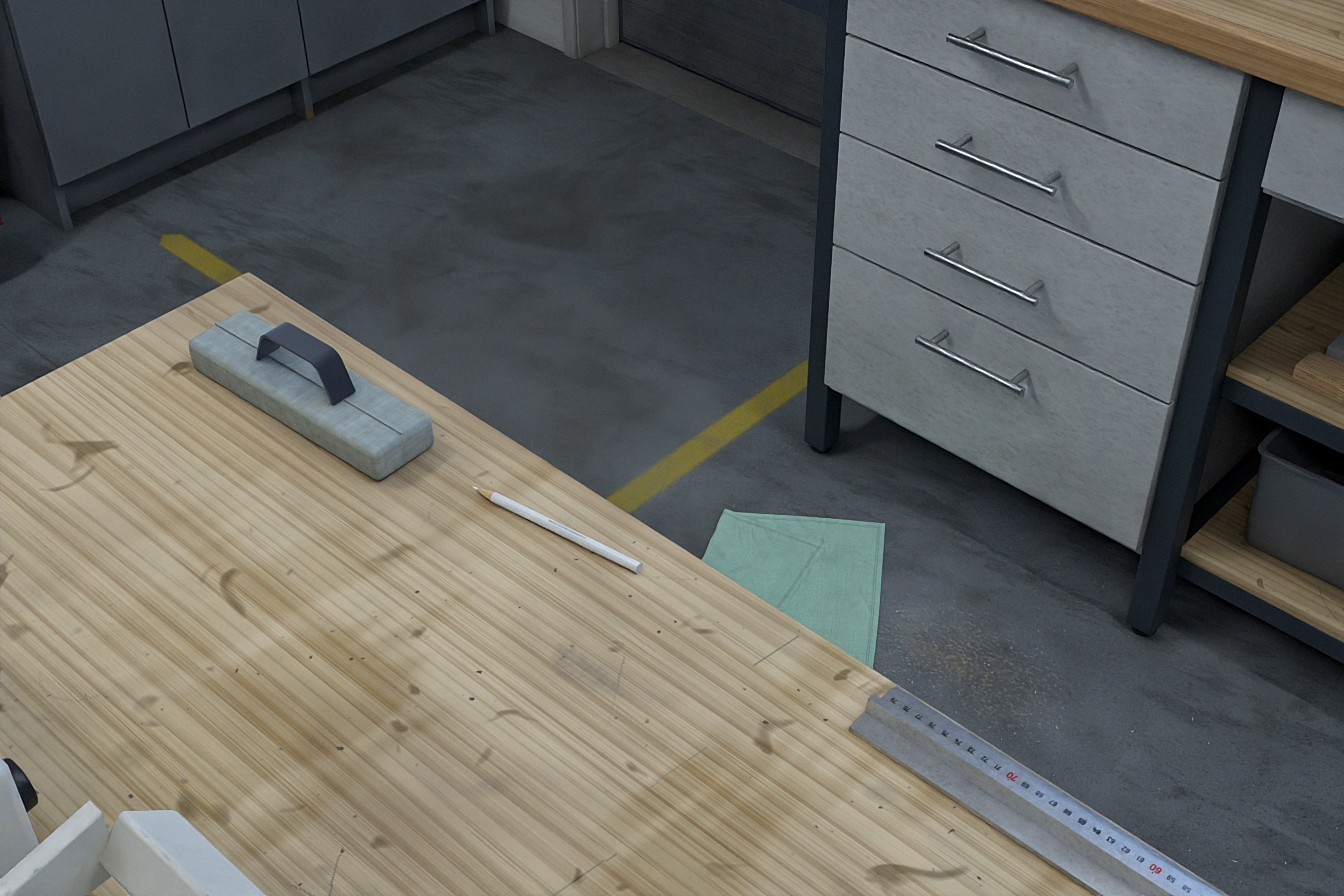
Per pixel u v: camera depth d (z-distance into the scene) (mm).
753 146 3359
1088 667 2309
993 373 2227
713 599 1175
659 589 1182
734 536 2504
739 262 3052
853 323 2425
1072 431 2233
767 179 3265
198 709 1102
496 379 2797
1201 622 2372
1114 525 2262
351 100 3508
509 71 3599
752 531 2513
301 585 1187
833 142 2299
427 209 3191
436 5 3540
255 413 1332
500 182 3262
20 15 2864
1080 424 2217
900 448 2659
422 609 1169
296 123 3438
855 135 2247
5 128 3100
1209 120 1870
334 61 3406
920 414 2420
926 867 1006
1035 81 2005
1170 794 2146
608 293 2981
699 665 1128
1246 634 2354
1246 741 2209
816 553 2477
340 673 1125
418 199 3218
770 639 1146
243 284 1466
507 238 3115
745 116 3449
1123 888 989
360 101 3505
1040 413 2257
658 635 1149
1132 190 1984
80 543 1221
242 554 1211
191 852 832
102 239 3120
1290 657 2321
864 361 2448
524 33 3726
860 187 2286
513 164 3312
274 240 3114
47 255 3081
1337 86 1718
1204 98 1861
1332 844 2086
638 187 3246
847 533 2510
